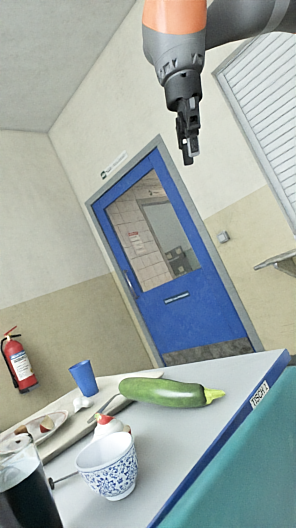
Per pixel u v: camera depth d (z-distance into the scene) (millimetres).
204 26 609
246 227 2261
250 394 505
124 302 3367
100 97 2882
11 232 2822
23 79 2665
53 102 3094
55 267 2982
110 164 3003
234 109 2179
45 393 2512
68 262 3096
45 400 2493
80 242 3279
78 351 2825
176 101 639
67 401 956
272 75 1985
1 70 2487
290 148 2021
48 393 2527
